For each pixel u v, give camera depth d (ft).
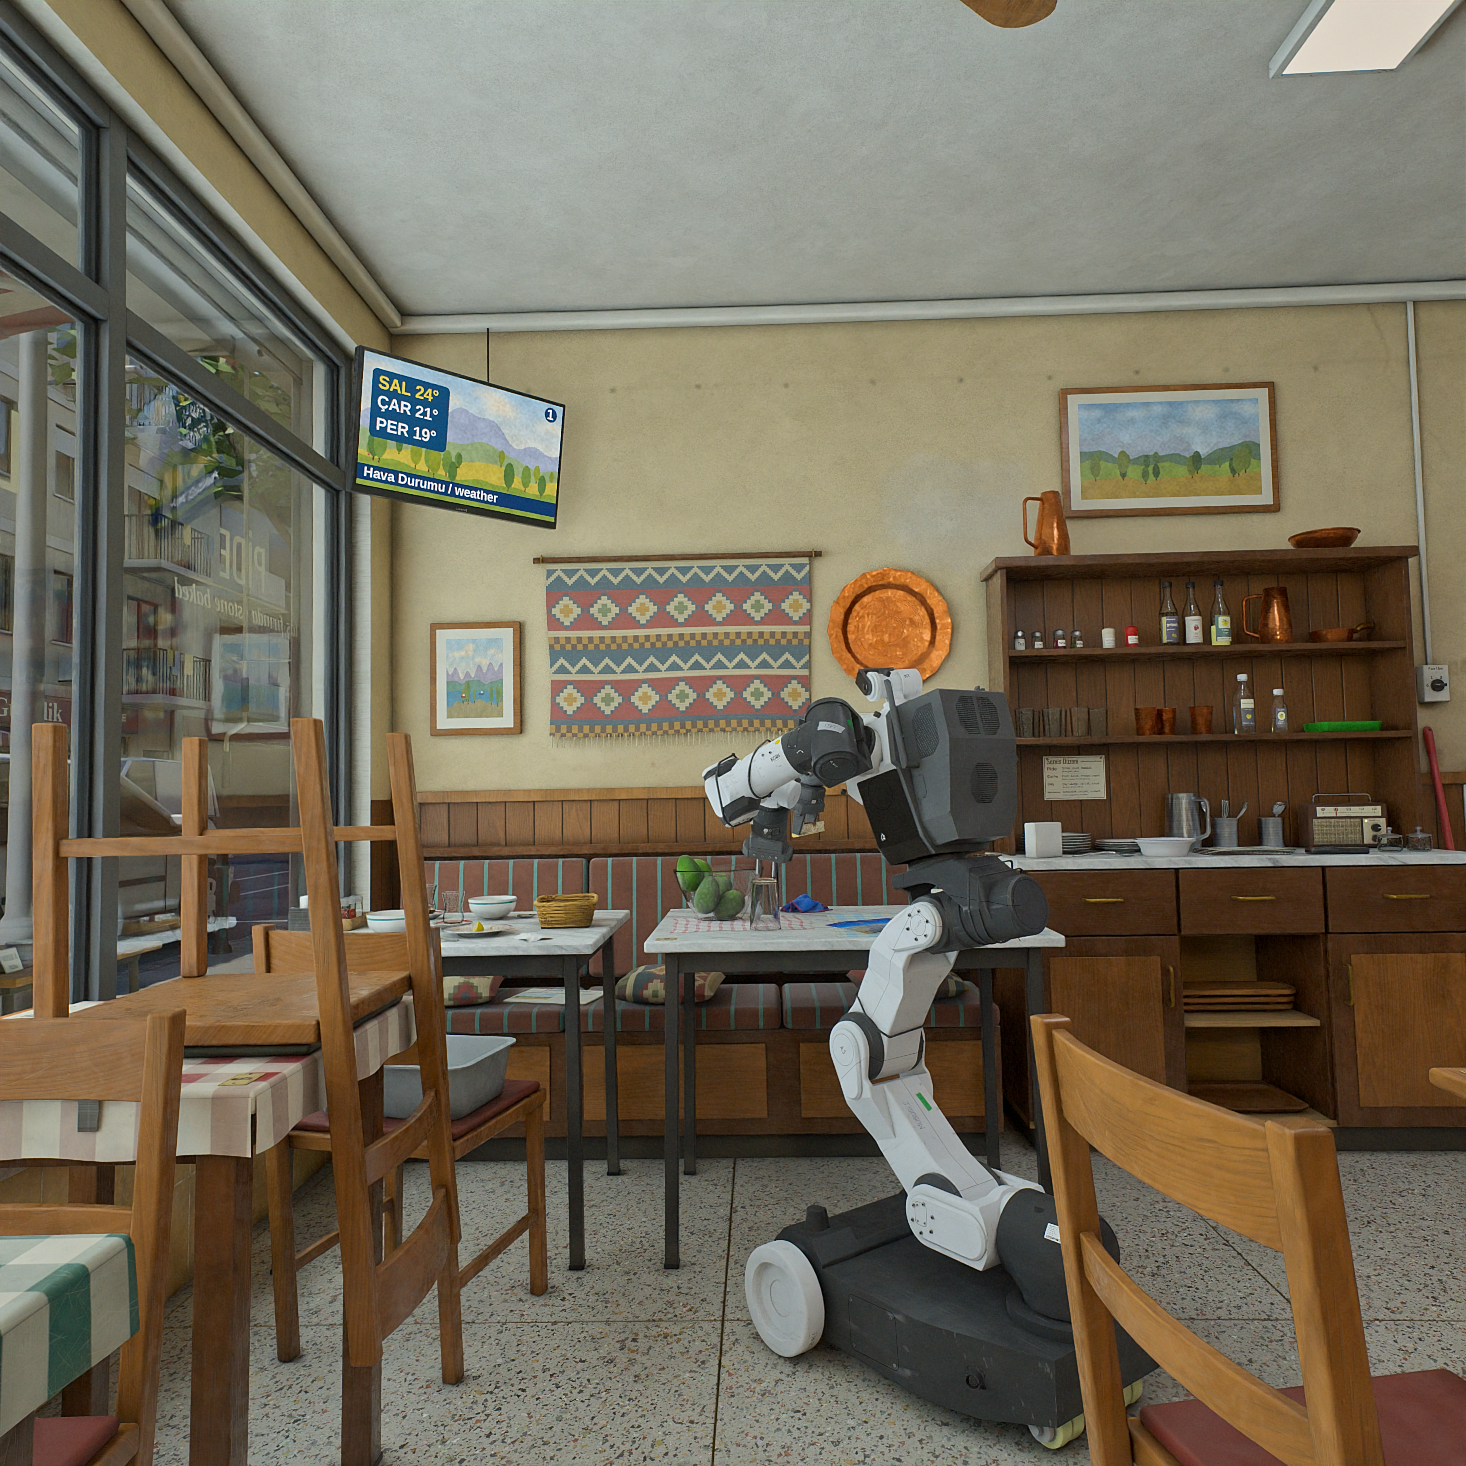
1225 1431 3.445
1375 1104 10.130
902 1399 6.263
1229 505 12.000
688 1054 10.015
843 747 6.516
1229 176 9.839
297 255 9.957
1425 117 9.064
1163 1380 6.427
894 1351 6.212
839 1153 10.370
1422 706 11.890
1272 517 12.059
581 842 12.041
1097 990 10.258
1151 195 10.116
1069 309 12.102
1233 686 11.877
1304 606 11.910
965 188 9.919
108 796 7.246
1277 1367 6.559
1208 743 11.847
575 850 11.826
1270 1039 11.389
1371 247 11.214
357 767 11.491
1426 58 8.334
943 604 12.005
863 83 8.431
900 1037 7.185
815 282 11.667
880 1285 6.502
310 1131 6.897
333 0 7.482
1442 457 12.051
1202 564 11.331
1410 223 10.759
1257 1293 7.498
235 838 4.728
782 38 7.917
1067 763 11.865
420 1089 6.862
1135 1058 10.211
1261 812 11.787
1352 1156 10.194
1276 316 12.196
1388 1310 7.247
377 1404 5.763
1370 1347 6.780
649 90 8.463
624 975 11.610
